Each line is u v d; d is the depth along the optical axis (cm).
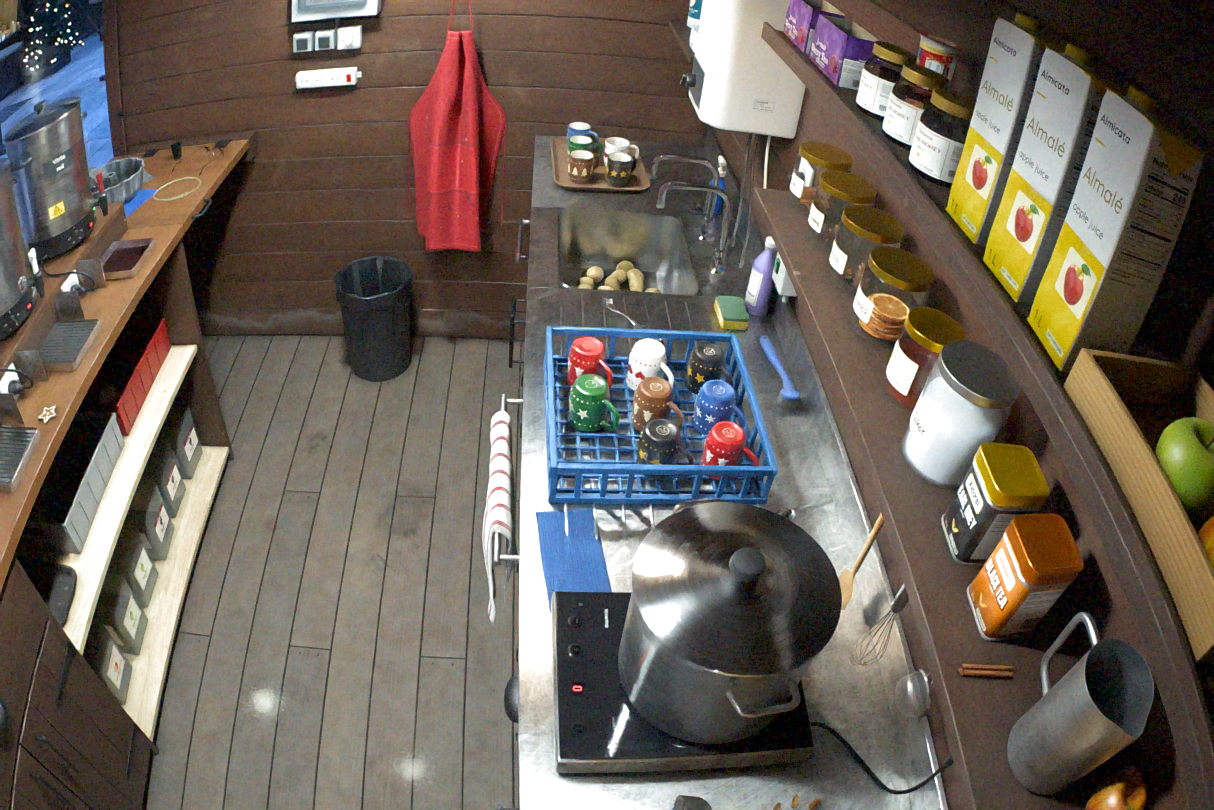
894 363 96.3
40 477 125.4
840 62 93.2
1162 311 60.1
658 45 236.8
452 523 250.6
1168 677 33.3
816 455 157.3
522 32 230.9
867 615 129.1
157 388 206.1
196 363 227.1
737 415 162.1
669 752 102.8
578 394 149.2
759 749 104.0
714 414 152.6
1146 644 36.2
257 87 232.4
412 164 262.6
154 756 174.9
